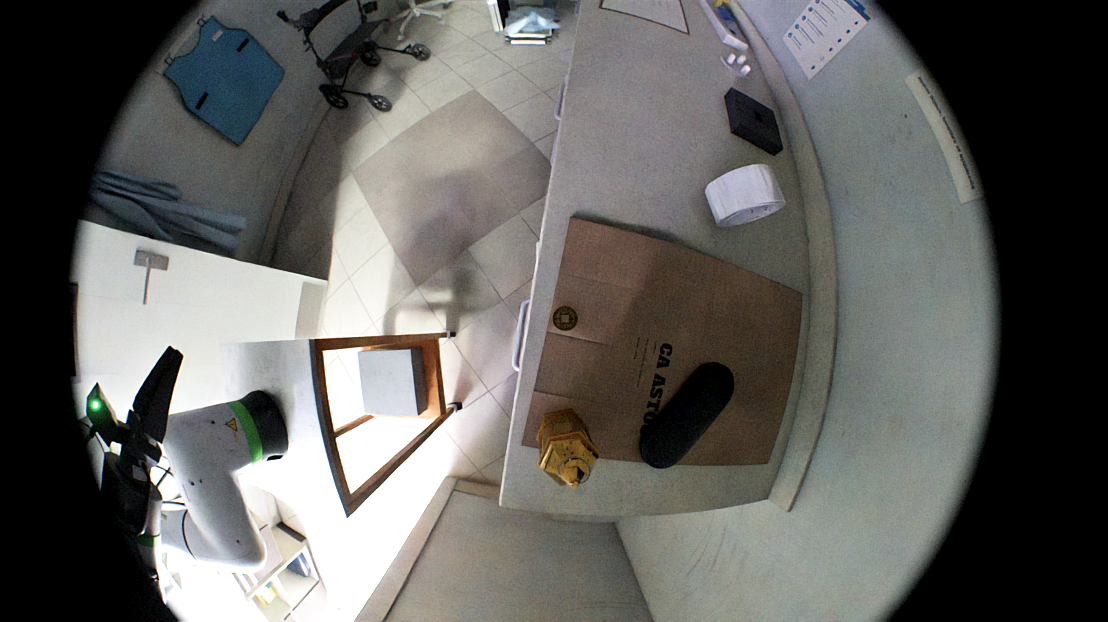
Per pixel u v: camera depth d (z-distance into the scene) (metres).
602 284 0.330
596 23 0.355
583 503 0.324
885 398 0.156
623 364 0.326
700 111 0.344
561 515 0.793
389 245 1.252
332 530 1.193
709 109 0.345
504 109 1.277
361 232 1.257
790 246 0.335
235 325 0.671
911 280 0.124
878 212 0.174
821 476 0.232
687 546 0.496
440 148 1.271
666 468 0.325
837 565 0.110
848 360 0.242
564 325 0.327
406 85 1.294
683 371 0.325
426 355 1.013
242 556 0.150
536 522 0.973
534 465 0.327
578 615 0.491
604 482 0.325
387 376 0.910
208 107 0.393
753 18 0.291
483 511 0.996
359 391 1.228
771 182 0.231
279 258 1.259
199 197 0.598
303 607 0.762
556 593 0.585
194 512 0.114
